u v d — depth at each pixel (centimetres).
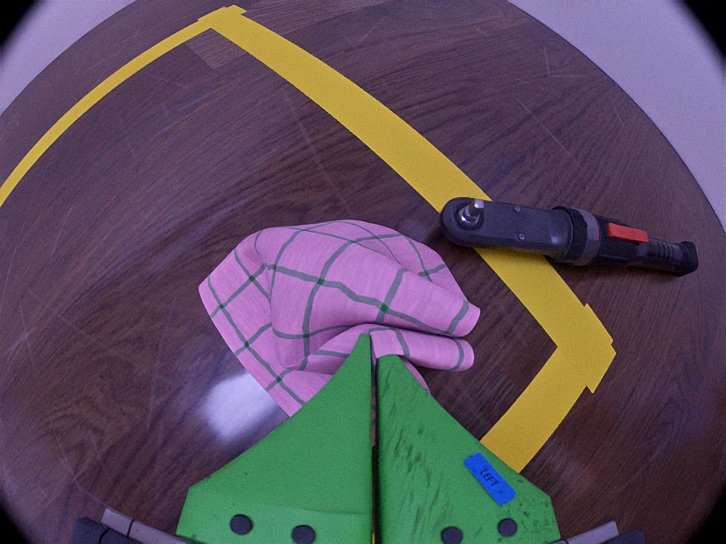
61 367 14.8
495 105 22.8
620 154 23.0
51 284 16.4
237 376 16.0
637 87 25.2
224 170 19.5
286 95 21.7
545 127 22.7
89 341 15.6
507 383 16.6
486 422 15.9
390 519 5.1
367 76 22.7
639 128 25.2
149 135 20.3
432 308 10.7
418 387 8.6
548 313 17.9
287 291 11.9
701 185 24.0
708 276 20.2
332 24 25.2
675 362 17.3
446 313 10.7
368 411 7.8
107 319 16.2
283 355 12.3
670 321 18.3
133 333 16.1
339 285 11.0
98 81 22.9
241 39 24.1
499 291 18.1
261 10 26.2
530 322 17.7
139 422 14.6
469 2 29.4
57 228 17.7
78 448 13.4
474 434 15.7
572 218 15.7
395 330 10.8
